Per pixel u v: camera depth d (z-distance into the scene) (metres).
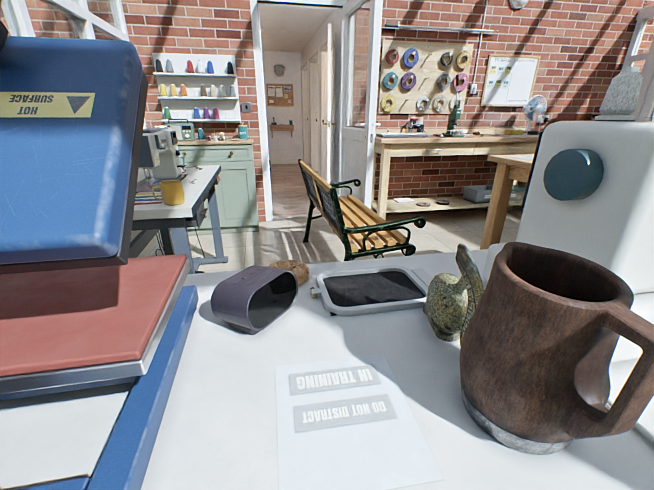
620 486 0.290
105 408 0.365
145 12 2.694
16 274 0.427
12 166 0.248
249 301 0.456
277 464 0.307
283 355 0.446
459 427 0.344
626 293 0.265
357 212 2.425
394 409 0.364
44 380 0.279
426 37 3.188
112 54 0.313
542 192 0.481
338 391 0.388
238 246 2.922
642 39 3.632
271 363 0.432
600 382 0.278
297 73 7.108
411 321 0.520
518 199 3.729
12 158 0.251
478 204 3.520
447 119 3.548
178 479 0.295
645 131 0.350
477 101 3.536
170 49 2.824
